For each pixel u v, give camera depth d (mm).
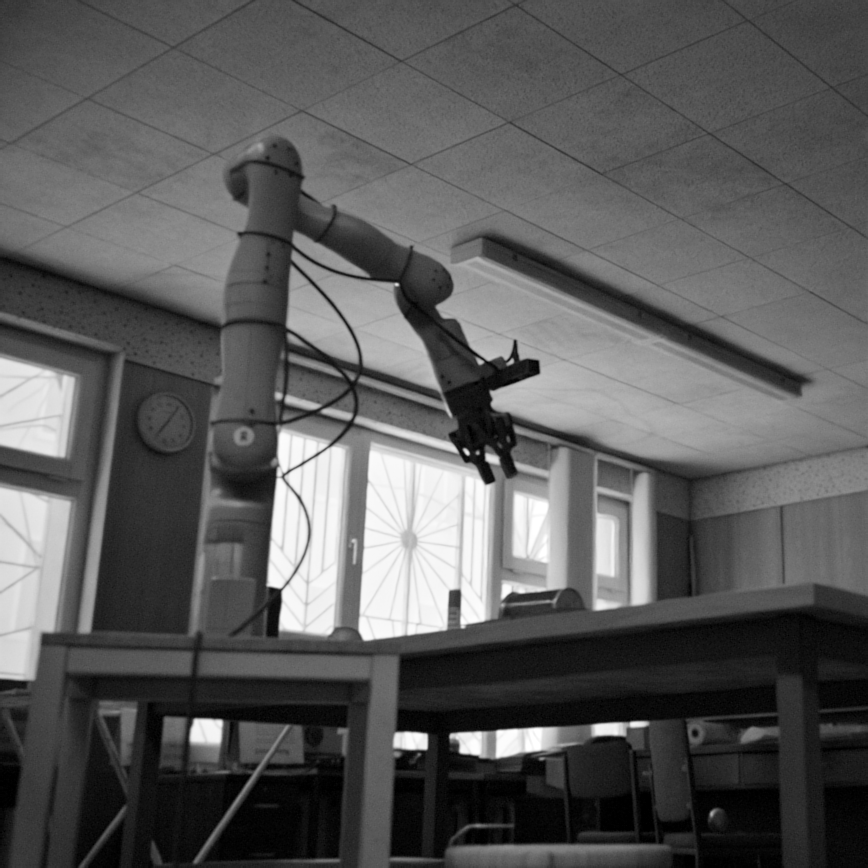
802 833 1654
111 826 3573
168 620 6140
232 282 1912
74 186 5190
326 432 7213
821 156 4992
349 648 1670
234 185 1990
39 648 1572
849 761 4958
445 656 2121
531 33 4209
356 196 5283
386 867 1607
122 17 4114
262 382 1869
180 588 6221
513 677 2022
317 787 5608
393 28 4179
